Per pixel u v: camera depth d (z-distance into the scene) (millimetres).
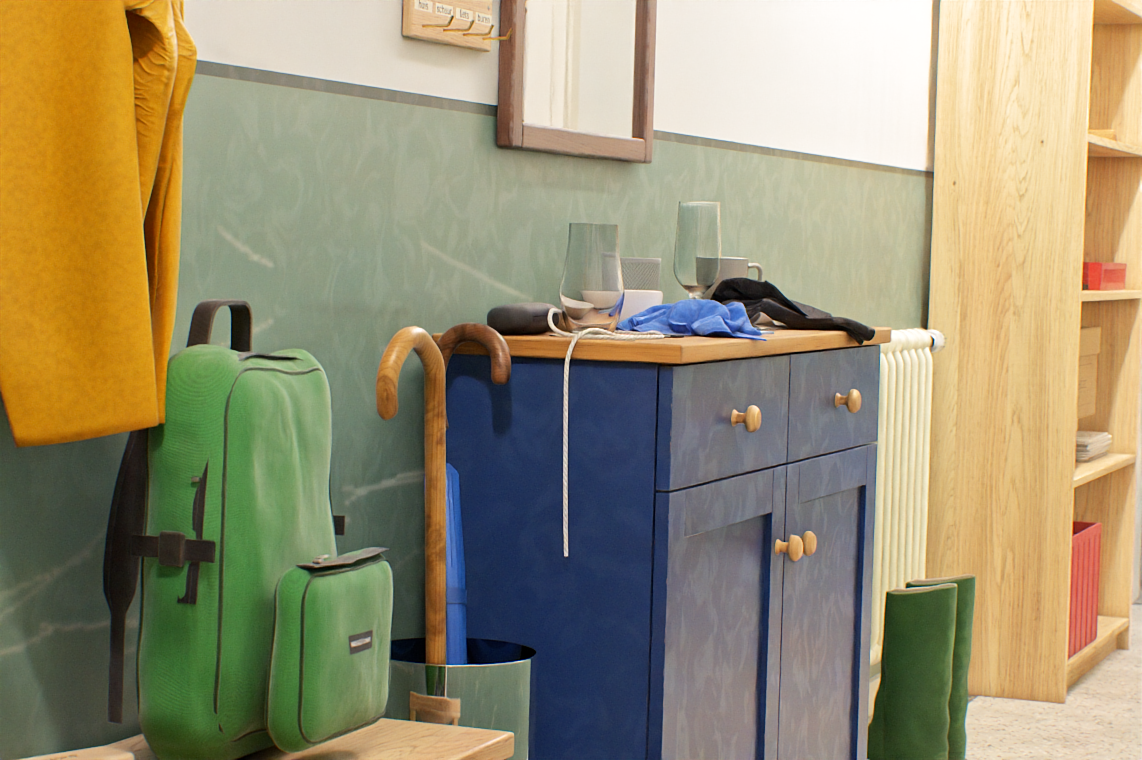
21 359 2247
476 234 3265
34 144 2251
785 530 3462
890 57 5141
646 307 3417
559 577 3067
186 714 2311
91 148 2229
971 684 5458
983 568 5437
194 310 2399
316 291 2860
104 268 2233
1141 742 4985
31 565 2358
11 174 2247
